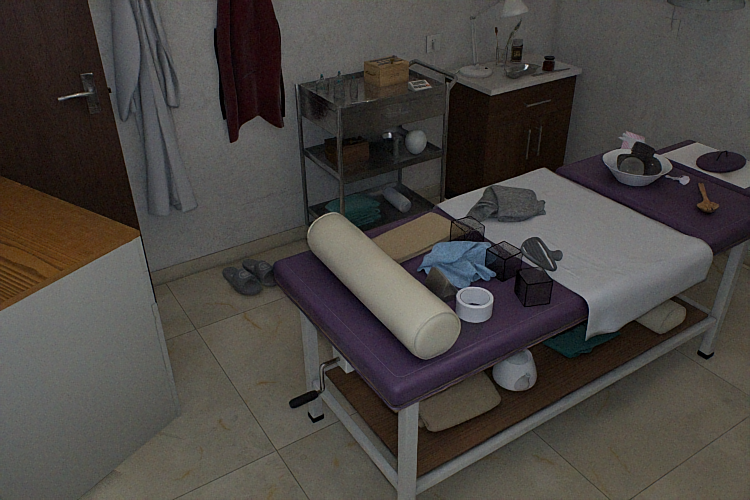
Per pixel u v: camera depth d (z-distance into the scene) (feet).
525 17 12.048
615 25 11.406
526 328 5.808
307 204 10.989
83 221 6.788
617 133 12.040
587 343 7.879
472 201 7.771
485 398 6.975
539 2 12.073
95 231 6.610
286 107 10.185
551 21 12.447
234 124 9.627
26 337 5.887
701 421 7.803
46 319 6.010
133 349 7.020
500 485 7.059
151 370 7.337
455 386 6.998
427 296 5.429
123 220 8.947
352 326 5.823
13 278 5.905
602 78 11.962
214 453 7.466
